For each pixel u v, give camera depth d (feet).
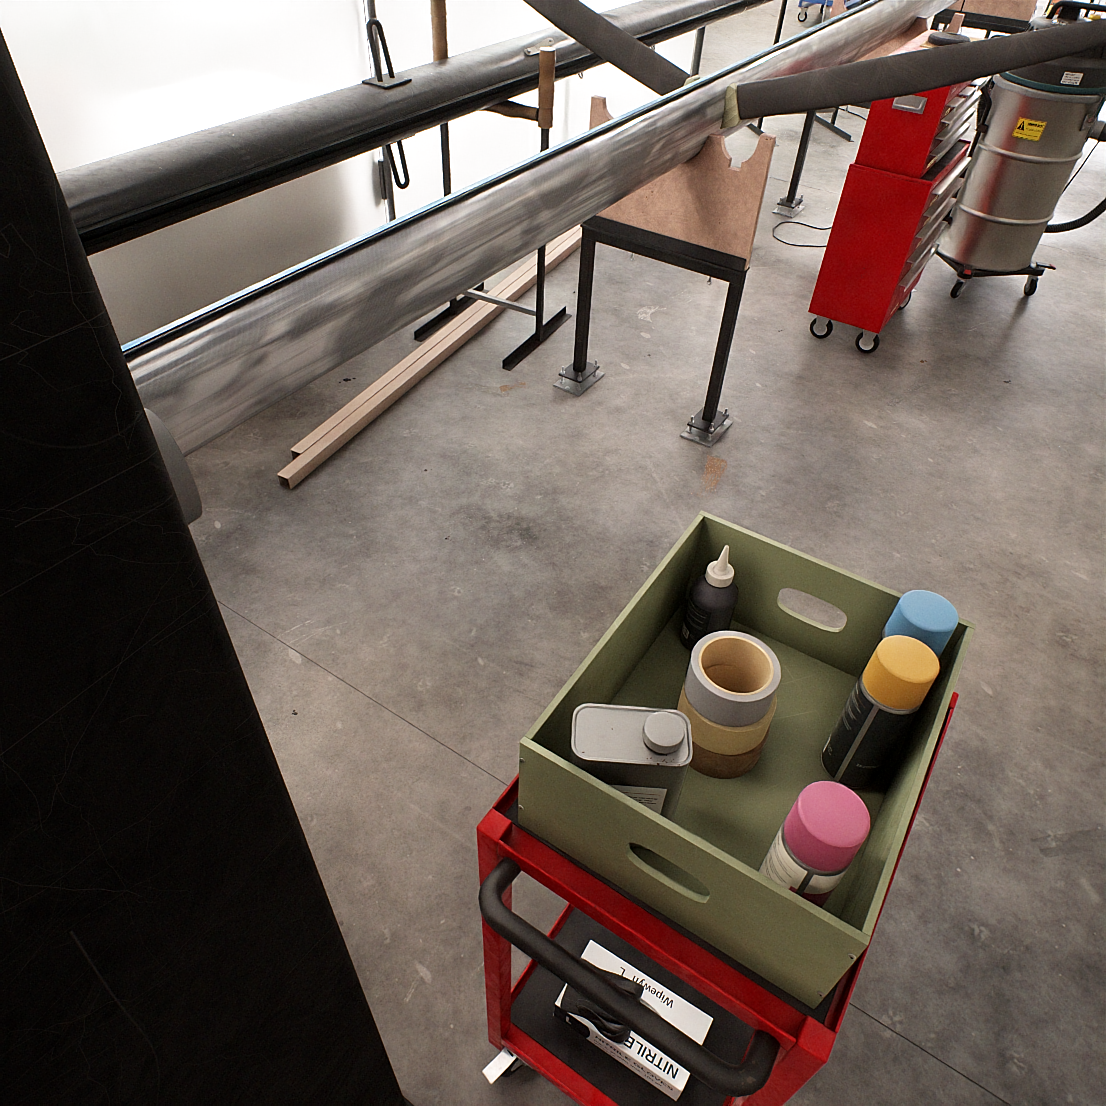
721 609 3.285
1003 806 6.425
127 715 0.914
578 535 8.535
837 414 10.373
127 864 1.021
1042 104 11.060
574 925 4.991
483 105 8.932
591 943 4.713
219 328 4.132
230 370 4.197
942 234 12.988
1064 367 11.450
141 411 0.772
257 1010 1.501
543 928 5.613
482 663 7.262
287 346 4.456
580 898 2.701
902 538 8.693
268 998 1.519
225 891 1.239
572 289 12.625
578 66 9.924
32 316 0.647
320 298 4.553
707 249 8.568
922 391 10.849
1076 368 11.442
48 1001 1.003
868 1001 5.353
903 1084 5.016
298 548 8.237
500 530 8.546
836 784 2.314
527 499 8.928
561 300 12.346
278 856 1.331
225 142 6.710
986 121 11.791
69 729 0.853
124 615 0.851
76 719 0.855
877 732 2.798
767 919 2.356
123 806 0.971
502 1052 4.799
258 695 6.924
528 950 2.591
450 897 5.744
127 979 1.122
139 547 0.831
